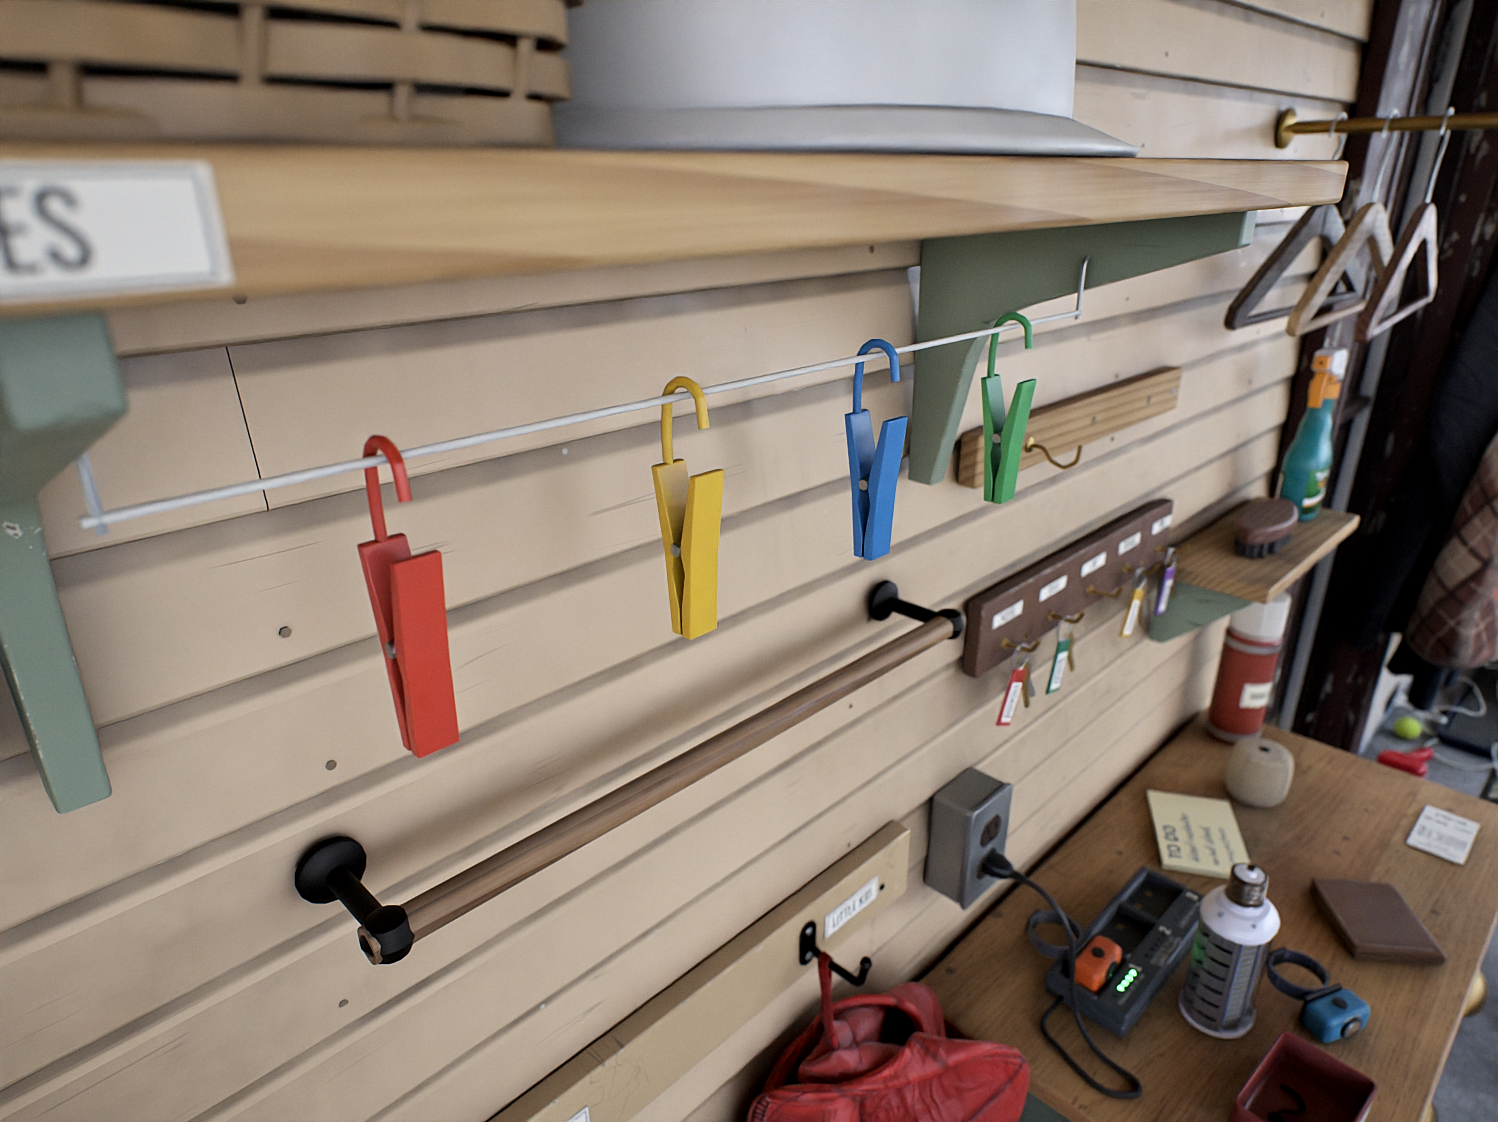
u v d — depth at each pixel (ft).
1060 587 3.092
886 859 2.716
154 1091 1.418
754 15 0.817
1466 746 9.380
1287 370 4.384
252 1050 1.513
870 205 0.771
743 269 1.805
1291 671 8.304
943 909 3.294
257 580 1.331
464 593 1.561
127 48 0.465
